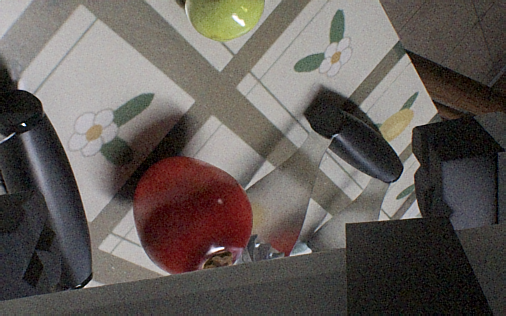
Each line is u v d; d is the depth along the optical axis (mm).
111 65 288
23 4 247
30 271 118
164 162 325
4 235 111
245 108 362
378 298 59
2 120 248
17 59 261
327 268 71
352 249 71
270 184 393
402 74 435
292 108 384
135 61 295
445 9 1925
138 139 323
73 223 288
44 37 263
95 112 297
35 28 258
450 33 2017
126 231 357
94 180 321
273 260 76
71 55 273
